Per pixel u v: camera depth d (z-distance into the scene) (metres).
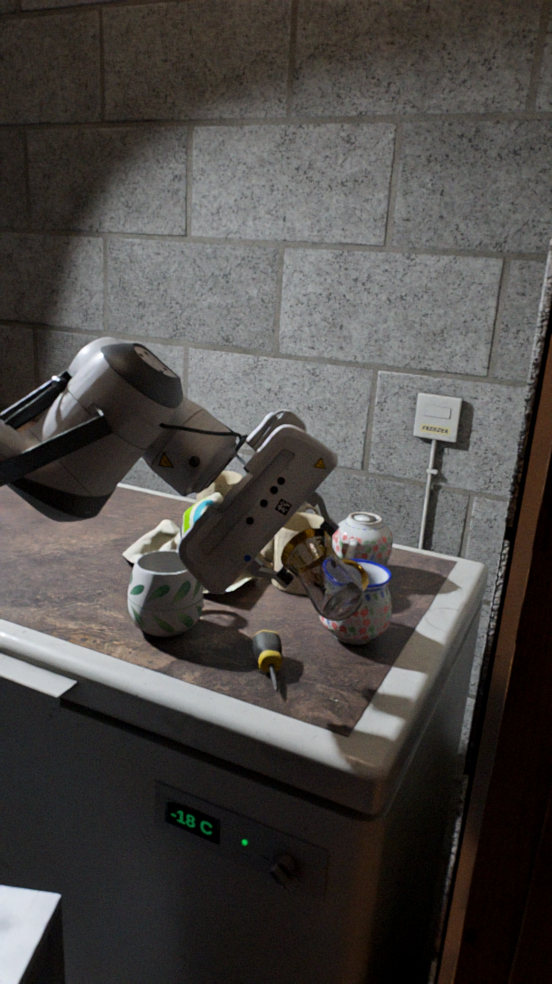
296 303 1.464
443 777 1.155
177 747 0.814
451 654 0.962
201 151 1.467
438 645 0.932
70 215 1.646
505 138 1.222
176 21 1.418
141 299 1.623
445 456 1.412
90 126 1.565
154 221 1.556
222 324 1.551
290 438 0.741
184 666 0.847
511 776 0.538
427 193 1.299
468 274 1.305
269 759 0.746
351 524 1.091
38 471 0.636
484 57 1.204
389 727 0.759
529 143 1.208
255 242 1.470
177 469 0.731
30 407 0.648
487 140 1.234
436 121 1.263
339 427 1.495
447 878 0.669
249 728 0.752
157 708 0.798
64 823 0.932
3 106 1.648
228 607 0.996
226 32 1.381
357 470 1.504
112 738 0.849
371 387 1.443
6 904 0.745
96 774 0.879
